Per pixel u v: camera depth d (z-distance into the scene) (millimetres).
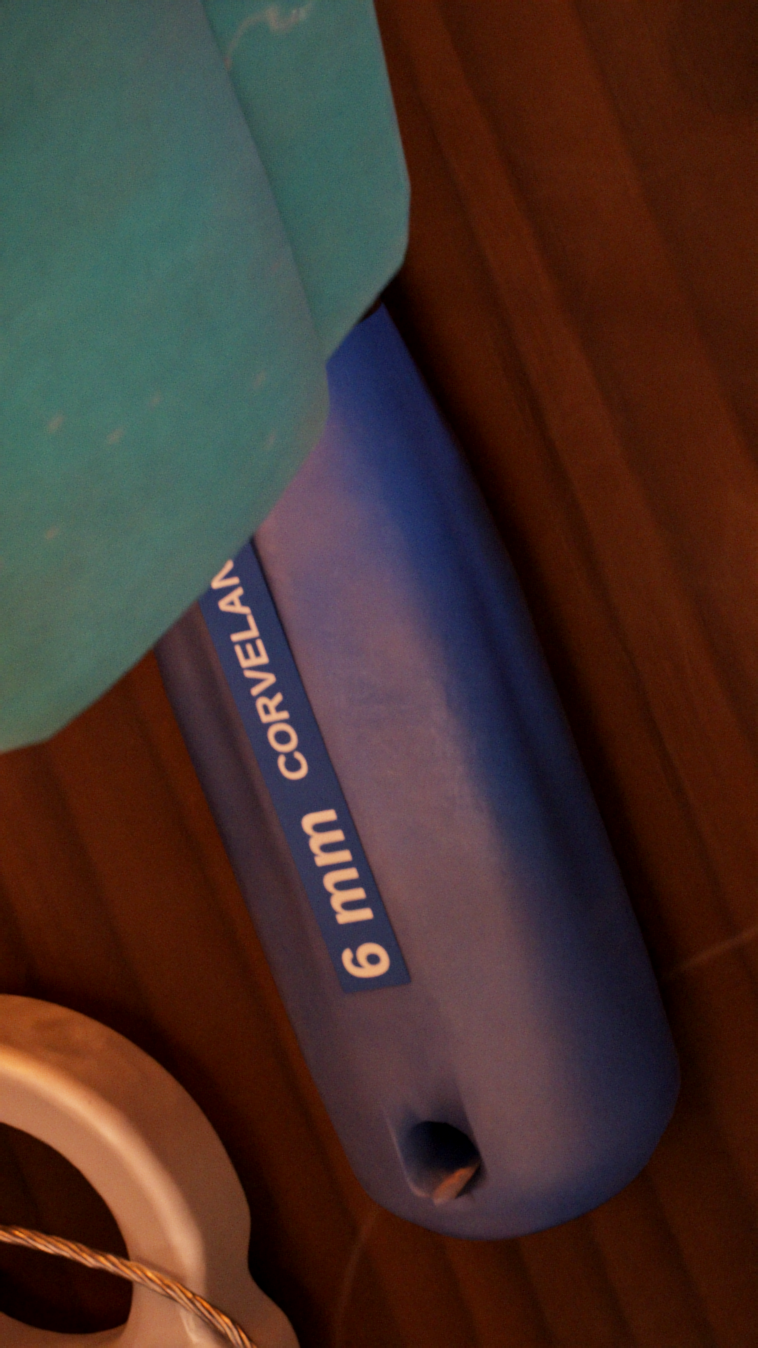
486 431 259
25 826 289
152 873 286
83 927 291
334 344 58
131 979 291
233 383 52
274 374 53
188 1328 282
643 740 264
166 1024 292
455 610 246
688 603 258
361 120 52
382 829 247
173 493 53
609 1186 258
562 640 263
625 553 259
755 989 268
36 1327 310
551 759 255
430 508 245
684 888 267
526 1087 252
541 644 258
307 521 242
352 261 55
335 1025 254
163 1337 284
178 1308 282
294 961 256
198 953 288
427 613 244
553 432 257
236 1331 277
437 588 245
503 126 250
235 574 243
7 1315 311
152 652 278
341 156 52
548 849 251
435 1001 250
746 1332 281
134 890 288
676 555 257
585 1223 283
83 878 289
